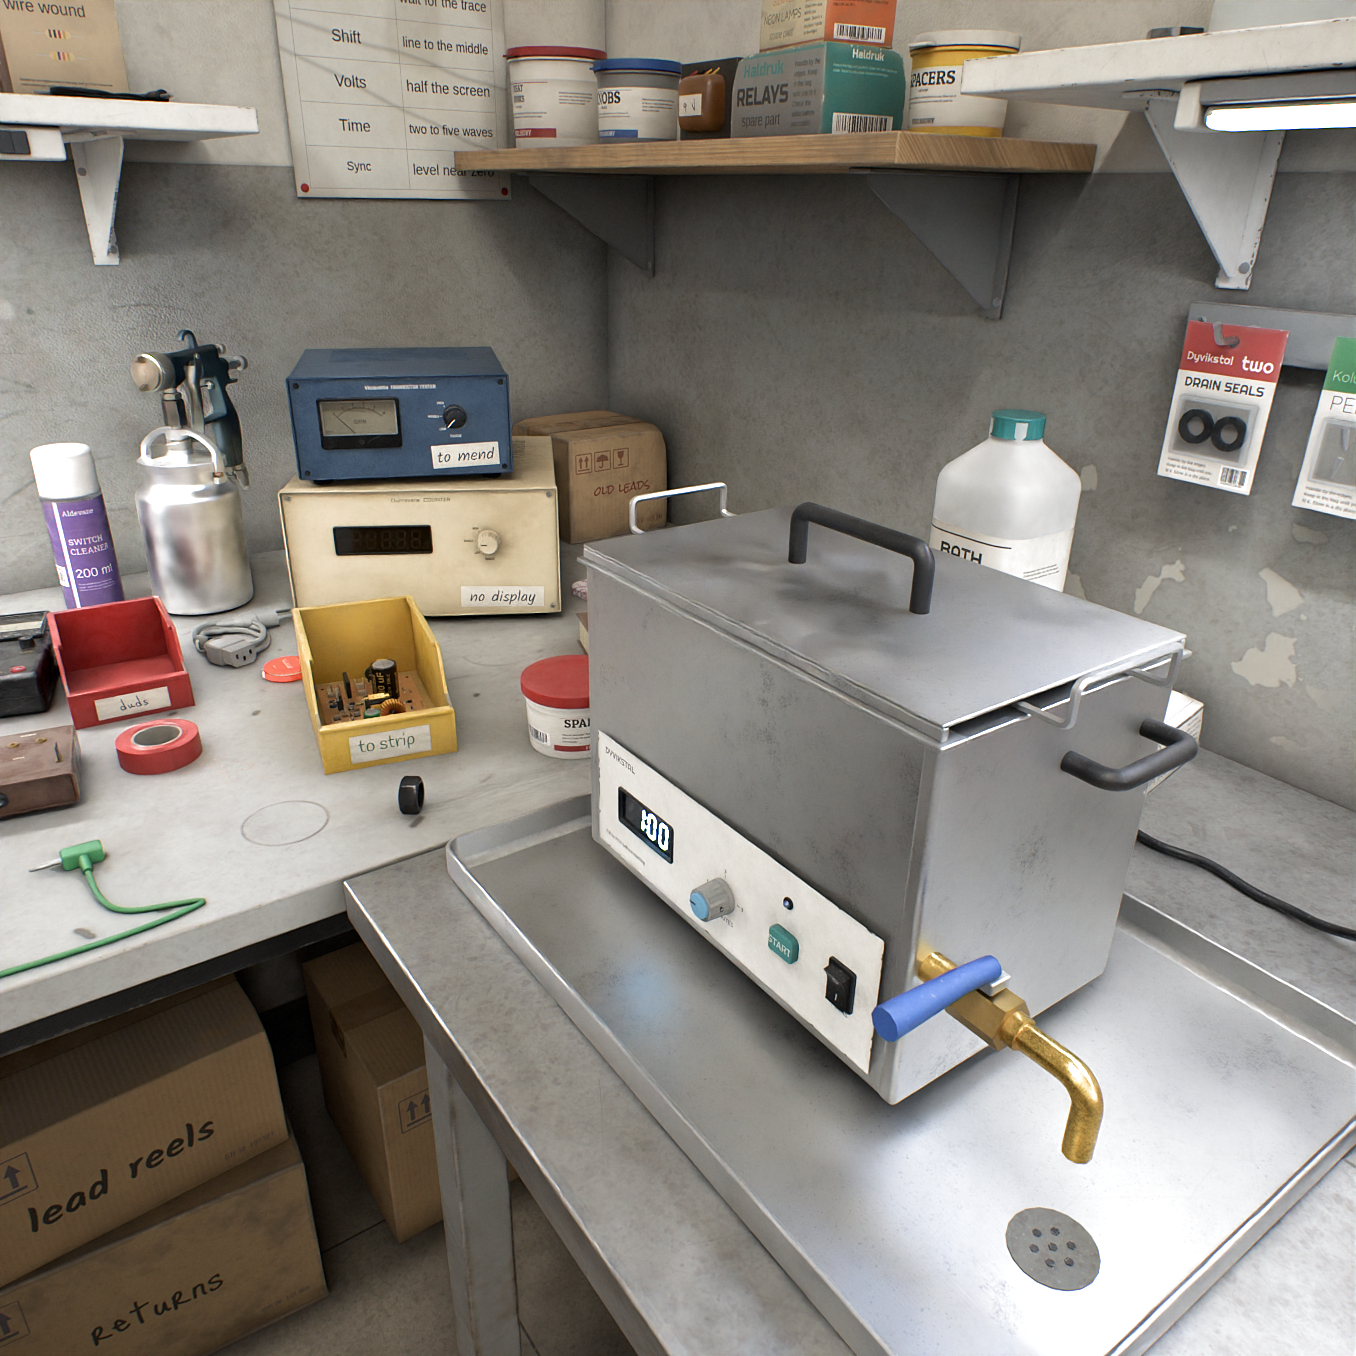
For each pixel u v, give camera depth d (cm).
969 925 46.5
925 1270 42.6
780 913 51.9
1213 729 84.0
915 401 101.3
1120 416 84.3
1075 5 79.5
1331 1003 57.7
